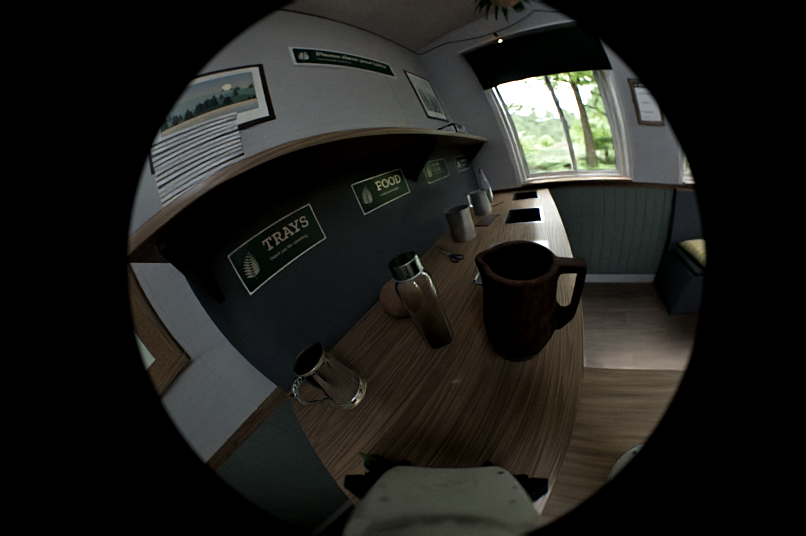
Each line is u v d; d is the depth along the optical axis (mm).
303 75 284
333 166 403
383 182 591
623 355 476
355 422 230
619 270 848
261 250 305
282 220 343
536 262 228
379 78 547
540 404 157
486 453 130
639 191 462
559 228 516
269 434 230
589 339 759
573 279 314
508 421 160
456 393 239
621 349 516
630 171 457
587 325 850
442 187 896
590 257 1032
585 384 160
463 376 263
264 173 189
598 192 746
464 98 934
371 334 450
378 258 585
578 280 156
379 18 303
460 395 233
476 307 397
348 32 315
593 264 1034
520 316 185
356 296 519
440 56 724
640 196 471
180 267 94
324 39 256
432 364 309
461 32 482
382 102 586
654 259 517
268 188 257
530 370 214
